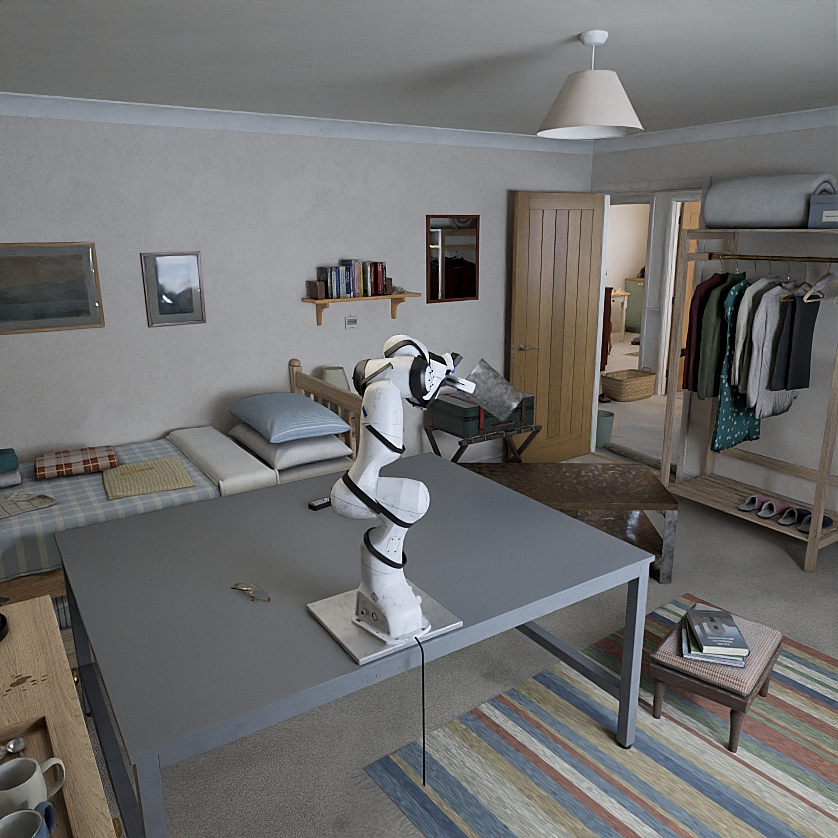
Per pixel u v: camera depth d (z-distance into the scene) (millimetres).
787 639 3059
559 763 2366
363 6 1908
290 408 3443
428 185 4395
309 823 2141
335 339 4270
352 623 1846
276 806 2205
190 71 2677
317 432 3381
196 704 1562
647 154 4696
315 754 2422
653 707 2575
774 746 2434
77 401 3546
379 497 1756
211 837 2095
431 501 2704
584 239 5028
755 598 3404
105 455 3232
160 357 3724
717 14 2010
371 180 4174
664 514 3599
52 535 2675
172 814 2179
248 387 4030
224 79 2826
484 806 2193
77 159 3319
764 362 3762
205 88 3004
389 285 4218
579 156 5026
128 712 1538
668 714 2597
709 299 3911
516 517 2548
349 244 4185
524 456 5139
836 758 2377
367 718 2597
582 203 4941
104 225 3442
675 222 7002
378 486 1768
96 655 1745
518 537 2385
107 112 3319
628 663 2343
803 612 3277
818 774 2308
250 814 2176
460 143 4443
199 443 3532
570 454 5433
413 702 2682
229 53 2407
